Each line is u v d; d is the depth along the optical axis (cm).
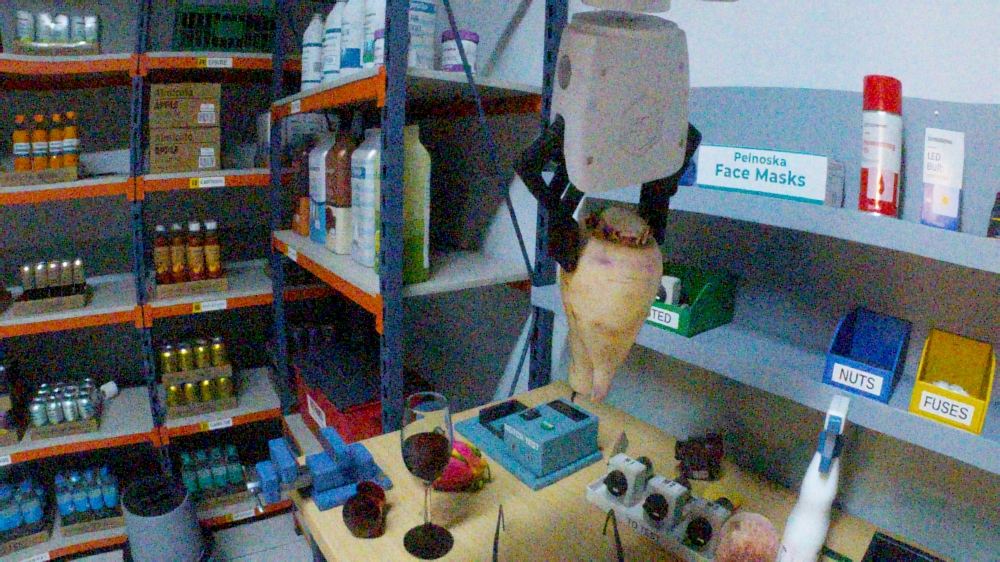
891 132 56.0
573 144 34.4
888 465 67.6
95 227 175.0
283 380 184.4
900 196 64.1
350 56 129.0
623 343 41.1
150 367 160.9
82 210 170.0
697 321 81.8
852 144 69.9
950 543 57.9
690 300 96.9
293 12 215.3
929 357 60.5
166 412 175.1
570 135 34.4
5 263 150.0
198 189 203.2
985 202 52.7
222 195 210.6
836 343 63.6
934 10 55.7
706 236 94.1
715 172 76.0
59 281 146.3
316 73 160.5
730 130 87.9
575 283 40.3
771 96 80.7
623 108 33.6
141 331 157.4
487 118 147.0
